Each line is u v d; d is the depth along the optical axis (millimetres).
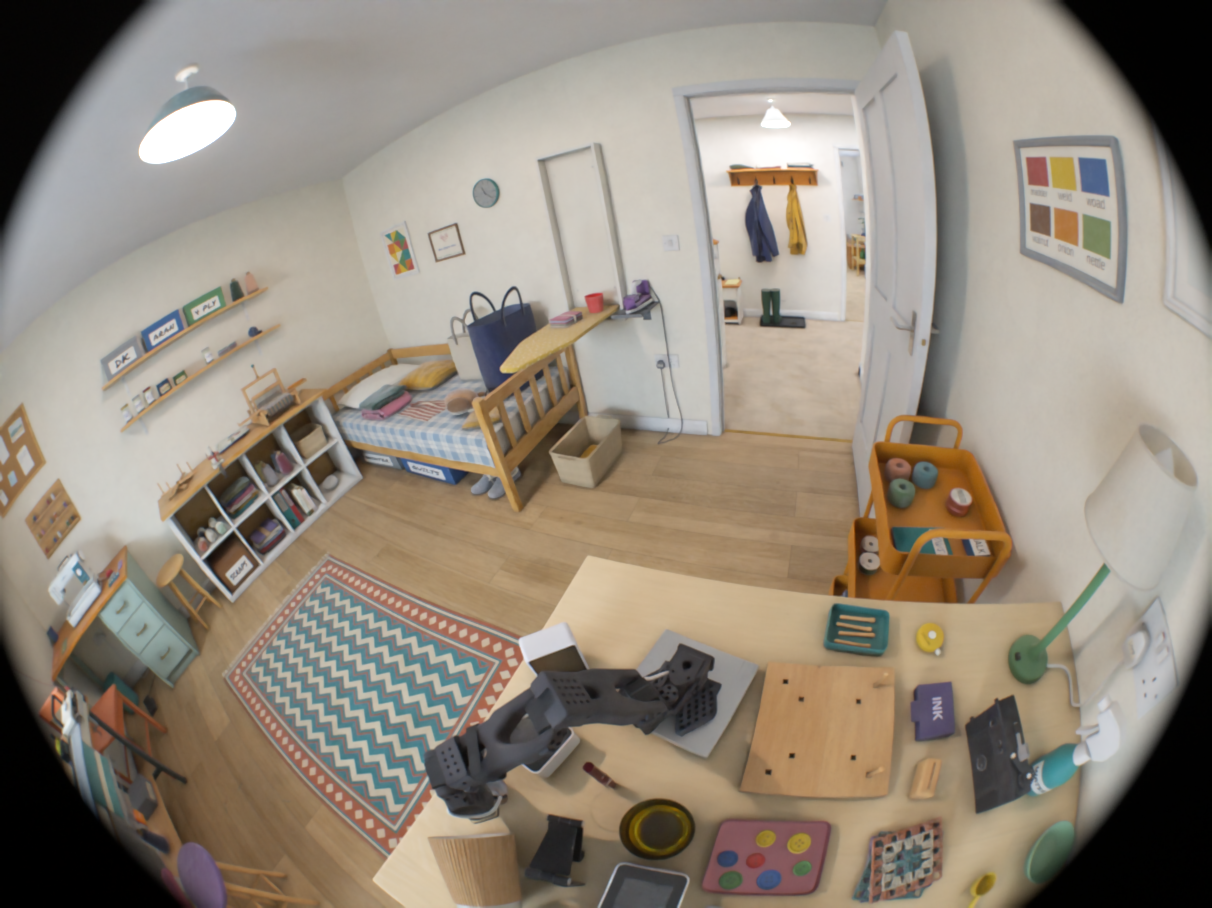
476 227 2331
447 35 937
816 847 228
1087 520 199
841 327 3796
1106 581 214
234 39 318
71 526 731
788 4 818
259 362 2204
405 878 230
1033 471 515
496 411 2149
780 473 2076
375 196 2463
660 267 2053
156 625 1072
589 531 1979
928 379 1275
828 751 326
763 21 1027
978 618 399
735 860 243
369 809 803
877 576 956
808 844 234
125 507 1210
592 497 2200
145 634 977
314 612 1663
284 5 322
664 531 1891
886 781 260
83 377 860
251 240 1916
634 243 2030
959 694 319
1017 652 301
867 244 2263
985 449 769
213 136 551
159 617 1107
